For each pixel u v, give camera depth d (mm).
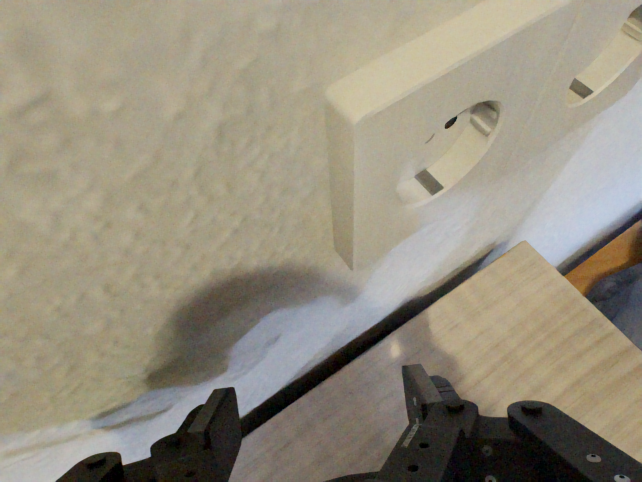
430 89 108
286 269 162
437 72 106
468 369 270
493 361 271
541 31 118
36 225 87
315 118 111
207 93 87
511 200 264
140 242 107
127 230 102
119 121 81
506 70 123
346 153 113
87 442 172
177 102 85
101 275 108
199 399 208
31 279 96
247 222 127
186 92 85
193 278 132
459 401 129
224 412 156
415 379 155
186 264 125
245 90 92
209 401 160
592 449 102
